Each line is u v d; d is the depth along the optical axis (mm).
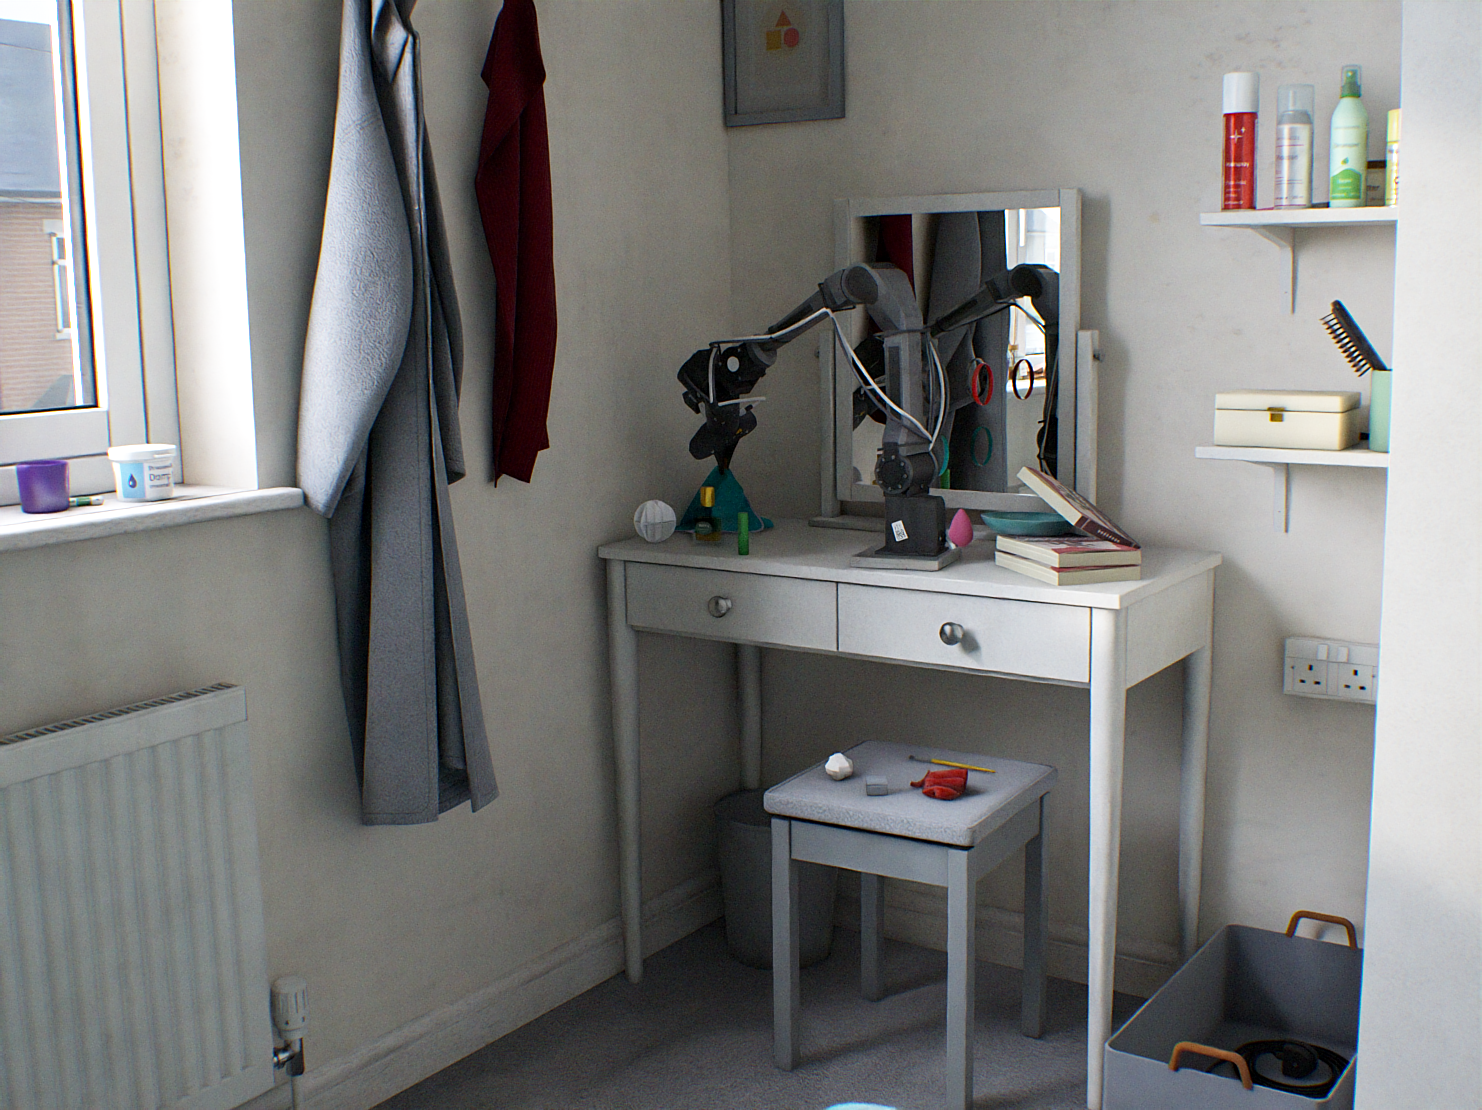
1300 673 2485
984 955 2891
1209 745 2619
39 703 1922
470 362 2476
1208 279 2515
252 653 2178
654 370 2849
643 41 2754
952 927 2307
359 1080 2375
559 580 2684
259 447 2162
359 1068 2375
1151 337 2580
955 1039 2331
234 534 2139
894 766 2511
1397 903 1908
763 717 3113
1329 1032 2524
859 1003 2729
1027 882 2553
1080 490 2610
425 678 2236
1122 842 2729
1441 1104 1909
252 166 2116
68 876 1889
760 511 3050
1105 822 2277
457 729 2276
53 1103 1888
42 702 1925
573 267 2653
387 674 2215
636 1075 2490
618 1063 2530
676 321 2890
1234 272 2490
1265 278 2465
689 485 2959
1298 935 2577
